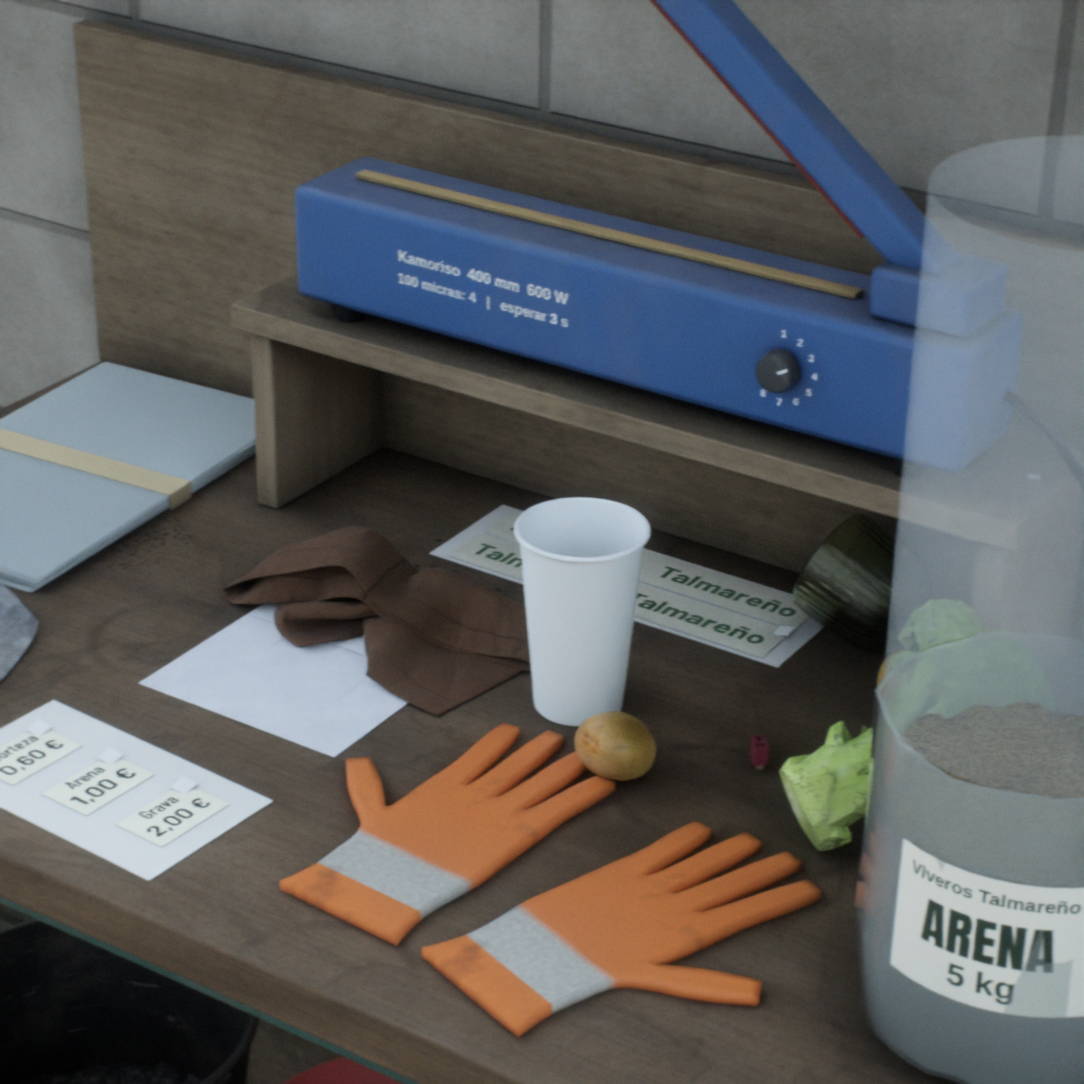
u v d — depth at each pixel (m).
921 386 1.621
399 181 1.851
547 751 1.664
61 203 2.226
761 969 1.472
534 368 1.813
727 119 1.817
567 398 1.768
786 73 1.643
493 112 1.912
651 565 1.907
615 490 1.968
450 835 1.577
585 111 1.882
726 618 1.836
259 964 1.471
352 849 1.562
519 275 1.767
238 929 1.499
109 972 2.169
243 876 1.547
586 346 1.758
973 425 1.632
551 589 1.651
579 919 1.501
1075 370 1.709
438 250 1.799
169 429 2.080
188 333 2.162
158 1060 2.192
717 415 1.745
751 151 1.816
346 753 1.671
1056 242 1.683
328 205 1.839
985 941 1.314
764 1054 1.405
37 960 2.148
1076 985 1.319
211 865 1.557
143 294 2.173
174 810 1.606
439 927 1.503
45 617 1.828
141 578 1.882
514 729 1.688
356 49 1.979
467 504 1.997
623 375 1.750
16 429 2.075
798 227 1.786
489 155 1.912
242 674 1.759
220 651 1.786
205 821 1.597
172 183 2.104
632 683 1.756
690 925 1.497
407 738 1.688
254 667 1.767
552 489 2.003
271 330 1.898
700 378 1.715
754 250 1.748
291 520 1.968
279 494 1.980
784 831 1.597
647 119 1.855
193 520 1.966
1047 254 1.688
